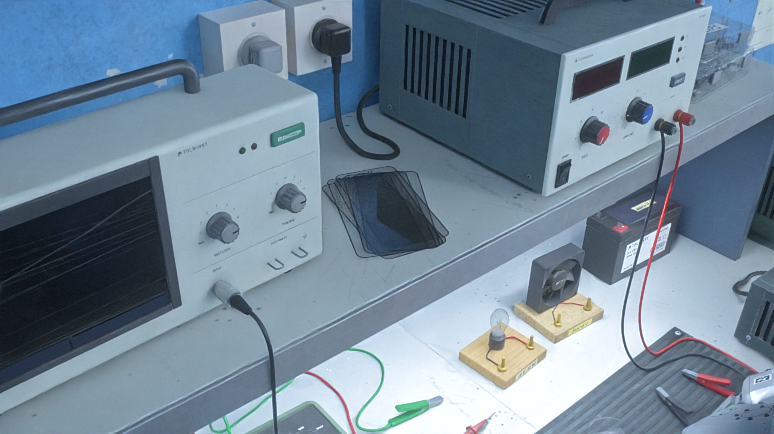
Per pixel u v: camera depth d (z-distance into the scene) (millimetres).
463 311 1116
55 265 480
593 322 1095
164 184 514
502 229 716
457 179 794
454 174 803
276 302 621
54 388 535
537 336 1072
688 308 1128
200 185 536
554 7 741
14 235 453
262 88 584
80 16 672
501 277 1186
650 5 811
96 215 487
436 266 666
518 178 772
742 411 613
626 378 999
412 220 727
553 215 750
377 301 625
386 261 671
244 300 570
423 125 859
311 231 635
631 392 978
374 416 942
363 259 673
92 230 489
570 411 949
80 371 528
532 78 713
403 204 751
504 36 722
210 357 565
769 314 1003
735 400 818
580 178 779
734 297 1151
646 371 1010
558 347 1053
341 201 754
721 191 1206
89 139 509
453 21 767
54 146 500
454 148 832
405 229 714
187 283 564
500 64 738
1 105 659
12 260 458
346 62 898
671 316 1112
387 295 631
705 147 924
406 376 1002
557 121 707
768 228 1275
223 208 559
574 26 745
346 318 607
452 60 796
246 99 567
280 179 587
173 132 519
